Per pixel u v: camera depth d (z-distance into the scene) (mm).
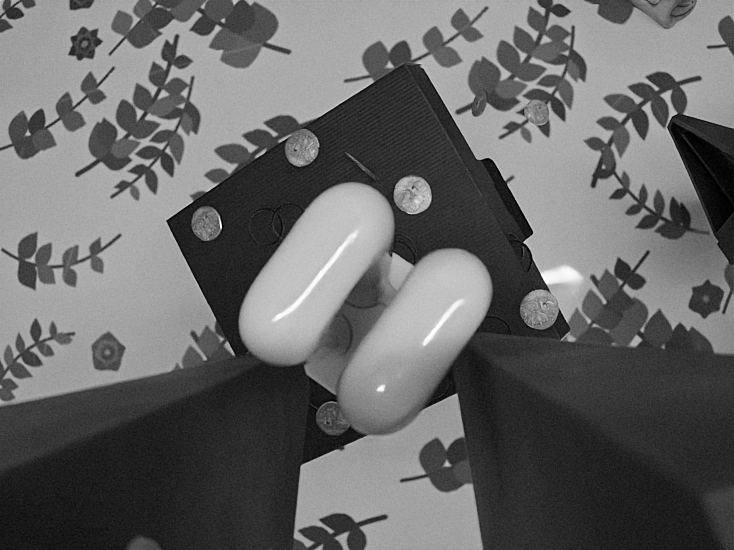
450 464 368
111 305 376
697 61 375
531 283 255
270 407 79
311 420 286
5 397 375
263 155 280
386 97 263
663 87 375
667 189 372
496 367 56
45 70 383
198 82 380
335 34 380
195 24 382
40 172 380
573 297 371
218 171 377
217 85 380
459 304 64
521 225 304
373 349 64
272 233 282
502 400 54
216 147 378
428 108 259
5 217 379
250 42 380
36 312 376
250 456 67
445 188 260
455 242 261
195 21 382
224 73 380
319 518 368
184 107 380
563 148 374
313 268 65
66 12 384
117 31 383
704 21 376
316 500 369
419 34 379
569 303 371
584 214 372
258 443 71
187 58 381
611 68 376
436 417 369
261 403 75
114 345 375
